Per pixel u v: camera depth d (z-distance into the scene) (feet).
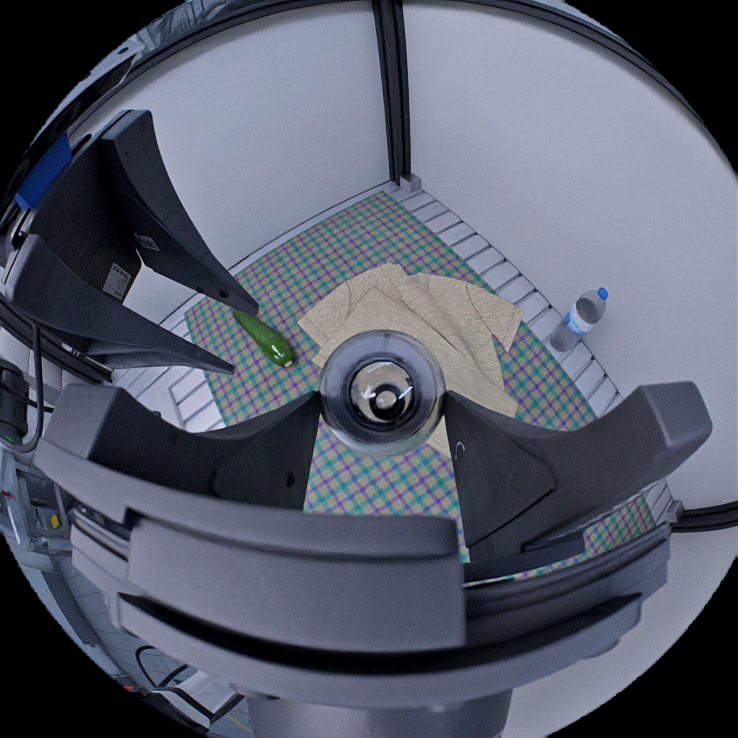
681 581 0.536
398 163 2.015
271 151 1.504
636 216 0.823
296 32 0.774
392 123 1.679
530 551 0.188
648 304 1.021
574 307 1.332
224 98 0.989
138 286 1.613
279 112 1.280
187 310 1.998
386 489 1.489
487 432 0.281
